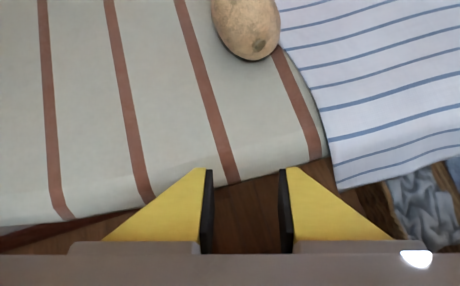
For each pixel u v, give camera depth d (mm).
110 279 78
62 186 258
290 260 81
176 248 103
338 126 248
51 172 264
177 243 104
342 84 262
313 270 79
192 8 315
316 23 292
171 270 79
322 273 78
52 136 277
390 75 260
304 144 255
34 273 79
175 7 318
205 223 115
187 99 277
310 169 1197
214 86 279
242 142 257
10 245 1174
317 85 265
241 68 283
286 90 270
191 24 308
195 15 312
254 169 258
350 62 272
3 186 264
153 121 272
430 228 1030
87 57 306
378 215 992
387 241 103
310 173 1191
